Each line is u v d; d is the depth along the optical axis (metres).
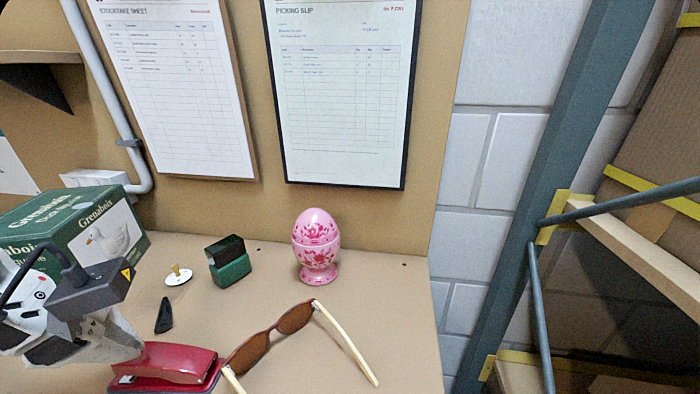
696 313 0.243
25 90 0.454
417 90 0.408
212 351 0.339
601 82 0.345
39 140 0.564
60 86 0.497
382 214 0.525
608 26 0.318
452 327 0.710
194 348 0.334
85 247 0.415
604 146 0.443
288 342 0.383
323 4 0.352
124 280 0.235
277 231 0.588
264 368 0.350
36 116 0.537
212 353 0.338
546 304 0.624
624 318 0.610
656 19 0.360
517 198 0.508
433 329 0.403
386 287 0.481
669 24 0.361
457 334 0.723
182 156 0.501
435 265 0.619
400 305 0.445
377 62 0.375
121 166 0.565
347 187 0.482
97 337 0.252
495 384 0.804
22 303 0.222
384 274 0.512
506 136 0.458
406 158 0.439
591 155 0.452
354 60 0.378
